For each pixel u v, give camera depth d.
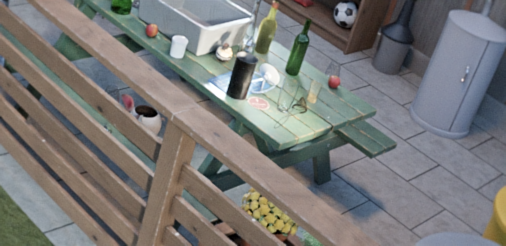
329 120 3.654
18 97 3.693
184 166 2.945
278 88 3.790
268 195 2.580
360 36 6.250
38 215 3.696
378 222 4.394
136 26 3.958
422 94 5.513
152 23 3.985
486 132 5.744
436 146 5.343
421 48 6.217
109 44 3.140
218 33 3.853
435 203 4.719
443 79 5.333
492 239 3.287
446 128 5.457
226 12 4.111
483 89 5.352
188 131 2.787
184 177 2.958
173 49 3.766
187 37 3.842
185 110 2.867
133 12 4.089
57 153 3.570
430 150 5.271
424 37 6.177
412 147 5.241
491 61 5.210
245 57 3.570
